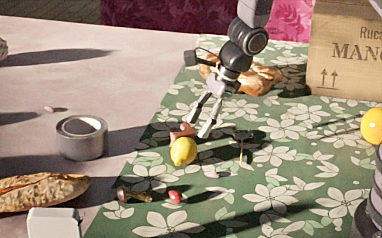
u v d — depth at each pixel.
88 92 1.415
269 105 1.390
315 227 0.926
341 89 1.433
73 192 0.937
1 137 1.161
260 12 1.019
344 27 1.392
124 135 1.214
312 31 1.413
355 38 1.392
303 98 1.435
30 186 0.914
